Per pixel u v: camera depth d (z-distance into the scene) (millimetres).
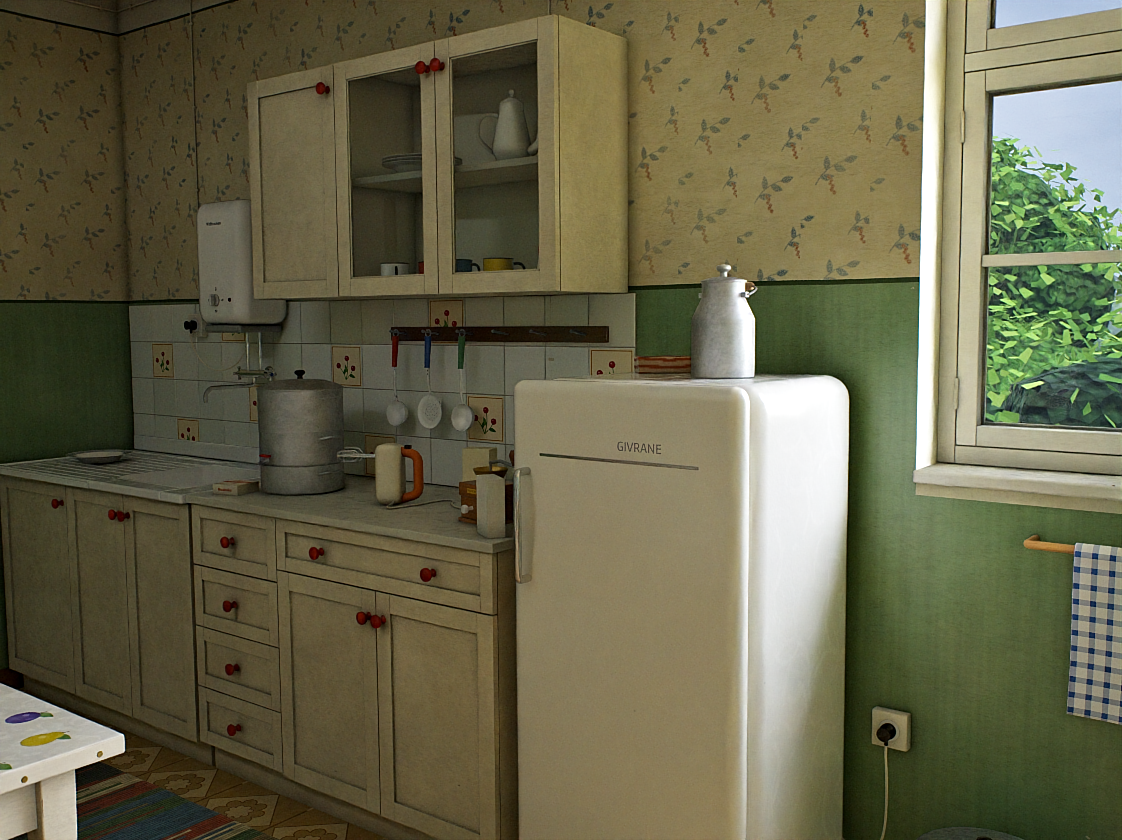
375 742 2820
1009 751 2380
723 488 2101
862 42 2463
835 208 2532
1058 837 2330
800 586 2314
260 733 3137
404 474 3043
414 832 2828
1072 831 2312
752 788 2210
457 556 2588
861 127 2479
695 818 2198
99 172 4266
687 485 2150
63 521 3729
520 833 2498
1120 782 2247
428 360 3284
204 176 4019
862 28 2461
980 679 2407
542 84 2639
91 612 3674
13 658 4033
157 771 3341
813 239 2571
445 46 2823
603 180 2791
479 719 2584
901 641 2512
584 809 2374
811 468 2328
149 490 3344
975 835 2301
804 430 2292
